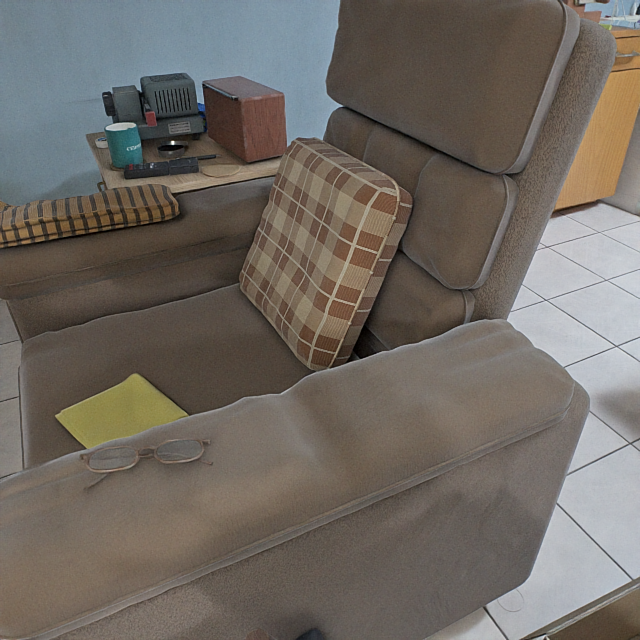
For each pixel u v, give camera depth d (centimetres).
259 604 66.7
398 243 93.5
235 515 55.9
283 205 101.3
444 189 80.3
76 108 188.1
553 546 119.9
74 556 50.9
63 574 50.4
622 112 236.4
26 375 96.5
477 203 76.5
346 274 85.5
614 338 181.3
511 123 70.7
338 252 85.3
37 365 97.5
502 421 67.9
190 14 188.8
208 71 200.9
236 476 57.9
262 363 98.5
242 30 198.8
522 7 65.5
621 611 89.8
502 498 80.9
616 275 214.8
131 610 56.8
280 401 69.8
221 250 118.6
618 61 220.6
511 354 74.2
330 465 62.0
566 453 82.8
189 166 136.9
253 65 206.7
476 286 83.9
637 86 232.5
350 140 101.6
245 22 197.8
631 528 123.0
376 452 61.7
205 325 108.4
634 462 138.5
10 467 140.8
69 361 98.6
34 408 89.1
